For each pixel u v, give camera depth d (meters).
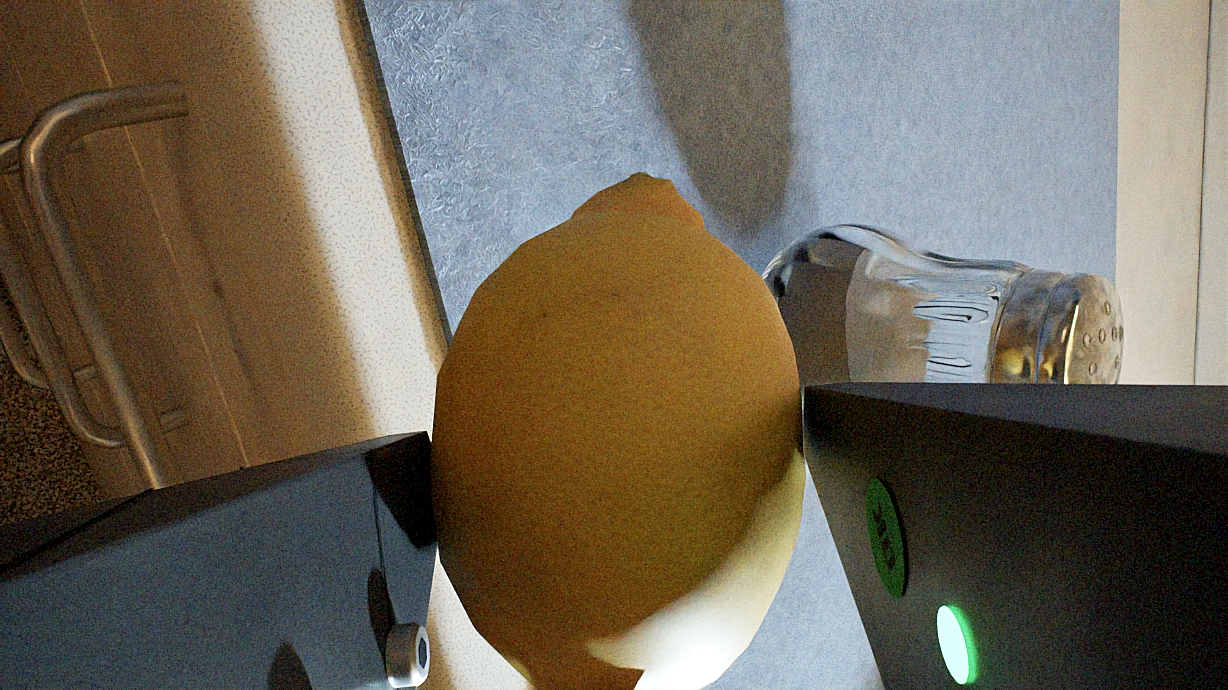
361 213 0.157
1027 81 0.342
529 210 0.179
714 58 0.213
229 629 0.052
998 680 0.054
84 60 0.294
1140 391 0.055
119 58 0.261
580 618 0.083
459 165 0.166
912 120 0.283
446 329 0.171
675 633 0.085
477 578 0.087
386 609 0.082
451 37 0.162
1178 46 0.483
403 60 0.156
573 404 0.084
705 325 0.089
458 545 0.089
